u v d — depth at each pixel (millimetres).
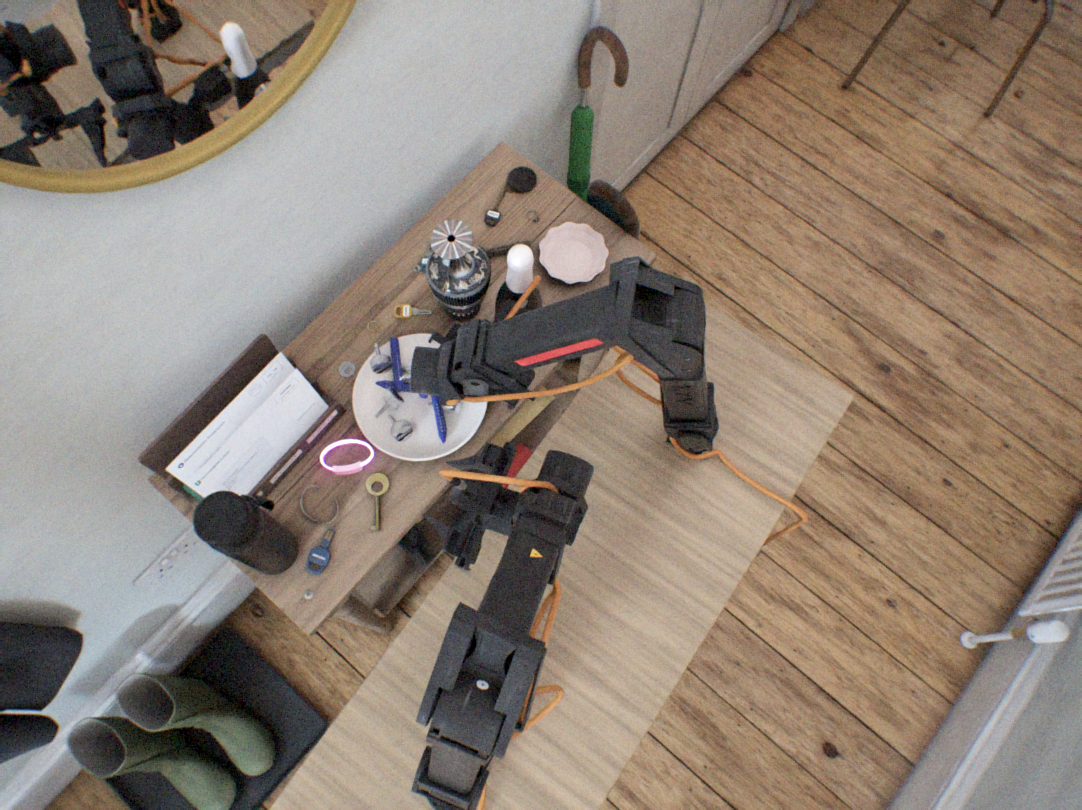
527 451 1804
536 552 833
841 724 1859
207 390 1133
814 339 2173
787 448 1204
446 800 942
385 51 1048
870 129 2396
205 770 1754
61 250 839
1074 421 2105
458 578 1136
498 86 1343
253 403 1163
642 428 1211
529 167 1395
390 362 1237
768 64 2469
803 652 1909
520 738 1069
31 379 926
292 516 1193
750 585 1959
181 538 1488
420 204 1395
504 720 728
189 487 1098
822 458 2065
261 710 1849
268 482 1171
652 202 2306
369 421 1231
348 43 981
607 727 1075
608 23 1480
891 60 2480
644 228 2278
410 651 1103
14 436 965
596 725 1076
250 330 1227
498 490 1036
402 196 1328
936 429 2094
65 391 985
